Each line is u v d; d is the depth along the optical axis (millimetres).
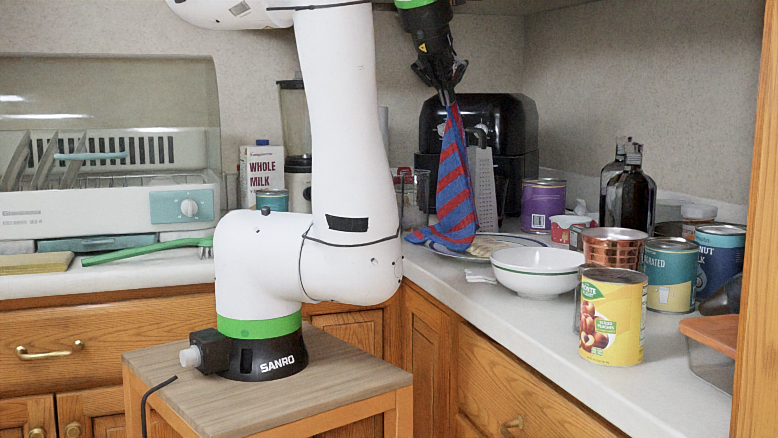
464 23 2114
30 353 1287
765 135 577
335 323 1490
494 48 2157
